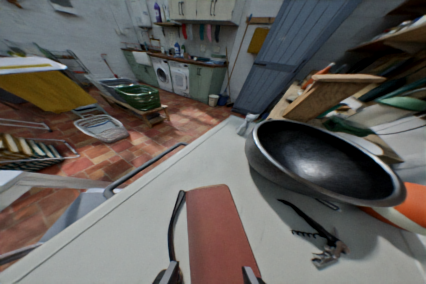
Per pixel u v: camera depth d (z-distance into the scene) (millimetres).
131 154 1127
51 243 140
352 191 168
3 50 1549
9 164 753
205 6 1338
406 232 194
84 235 149
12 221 652
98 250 140
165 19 1840
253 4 1278
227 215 170
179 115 1873
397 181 142
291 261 150
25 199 741
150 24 2083
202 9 1374
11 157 727
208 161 271
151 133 1422
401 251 172
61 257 132
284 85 1403
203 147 308
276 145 313
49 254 133
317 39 1004
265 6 1244
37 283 117
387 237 185
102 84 1190
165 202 190
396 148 366
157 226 164
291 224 185
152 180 218
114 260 135
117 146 1190
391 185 141
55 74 657
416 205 149
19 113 1452
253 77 1534
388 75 622
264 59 1316
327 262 144
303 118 423
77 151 1085
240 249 141
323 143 249
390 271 153
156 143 1289
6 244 582
